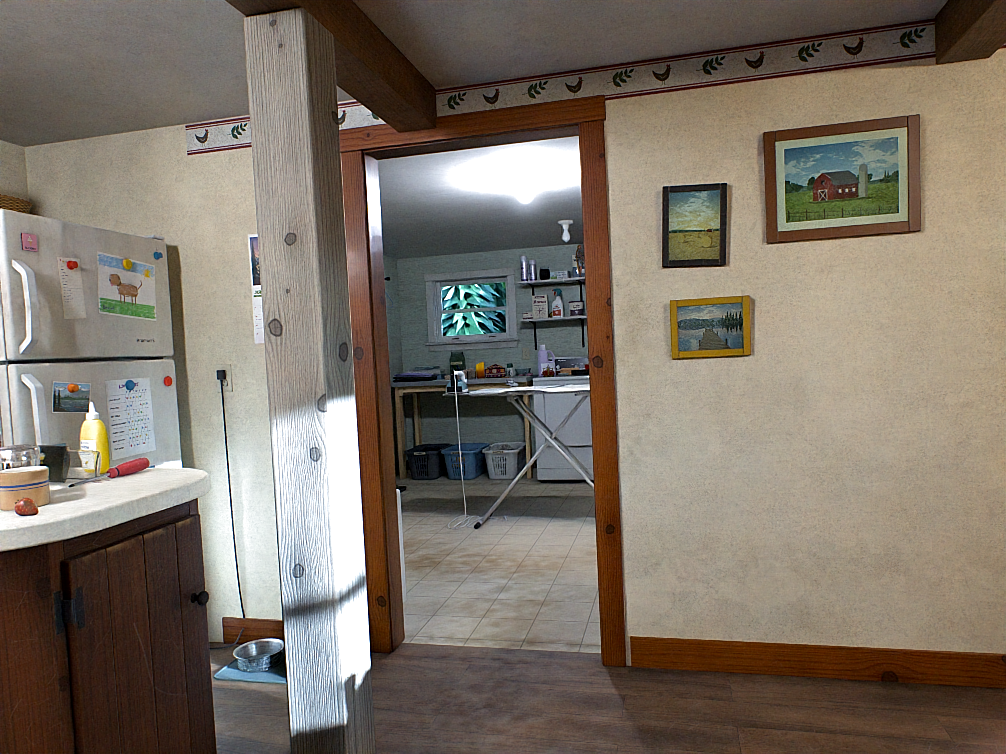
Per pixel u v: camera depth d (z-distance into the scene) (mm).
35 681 1176
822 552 2384
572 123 2481
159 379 2729
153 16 1974
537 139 2633
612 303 2501
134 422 2594
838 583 2378
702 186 2376
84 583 1227
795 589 2411
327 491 1710
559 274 6546
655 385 2482
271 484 2863
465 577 3659
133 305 2611
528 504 5314
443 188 4192
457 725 2207
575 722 2190
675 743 2049
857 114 2283
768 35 2295
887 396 2309
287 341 1712
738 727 2117
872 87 2268
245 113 2774
